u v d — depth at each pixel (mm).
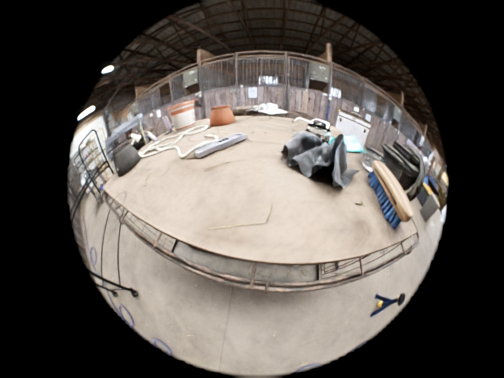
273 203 164
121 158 209
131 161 250
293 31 1612
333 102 2283
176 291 485
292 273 658
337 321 278
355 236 114
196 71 1994
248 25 1455
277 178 203
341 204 157
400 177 701
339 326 231
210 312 423
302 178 204
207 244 118
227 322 379
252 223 139
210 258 737
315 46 2251
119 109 2533
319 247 113
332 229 128
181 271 625
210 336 255
